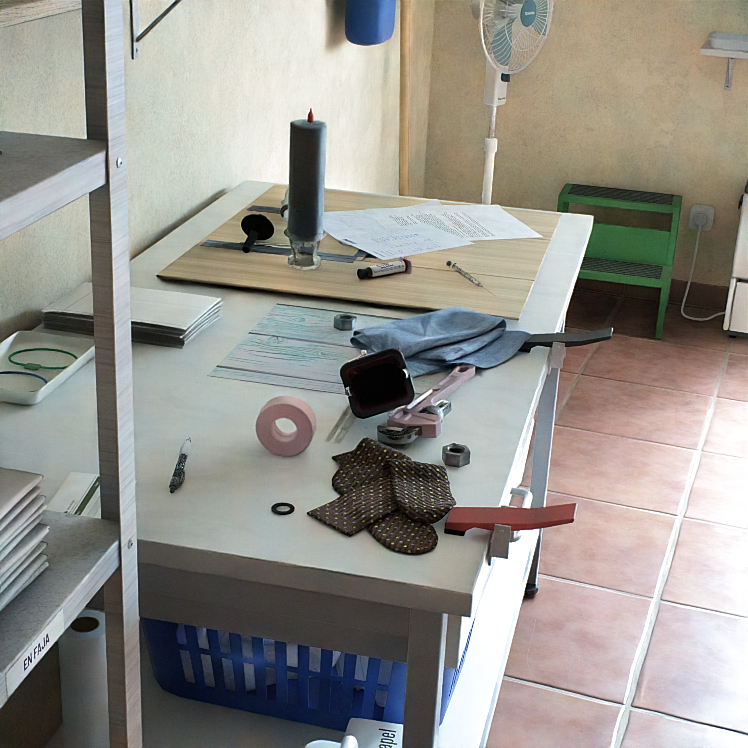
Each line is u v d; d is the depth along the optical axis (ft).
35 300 6.506
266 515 4.665
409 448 5.232
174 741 6.857
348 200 8.595
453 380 5.755
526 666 8.760
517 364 6.130
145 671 7.414
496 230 8.077
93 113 3.581
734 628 9.303
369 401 5.521
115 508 4.035
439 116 16.160
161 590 4.675
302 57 10.536
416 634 4.469
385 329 6.266
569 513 4.503
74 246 6.862
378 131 13.616
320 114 11.297
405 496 4.748
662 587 9.794
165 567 4.635
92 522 4.029
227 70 8.830
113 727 4.355
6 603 3.566
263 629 4.817
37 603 3.597
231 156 9.140
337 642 4.761
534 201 16.132
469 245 7.757
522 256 7.597
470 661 7.645
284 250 7.494
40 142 3.541
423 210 8.400
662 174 15.499
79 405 5.477
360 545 4.497
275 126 10.062
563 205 15.157
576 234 8.237
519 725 8.169
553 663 8.806
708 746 8.060
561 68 15.464
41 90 6.284
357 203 8.534
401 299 6.791
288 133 10.427
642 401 13.066
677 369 13.920
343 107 12.049
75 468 4.940
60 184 3.256
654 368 13.917
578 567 9.997
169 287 6.937
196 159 8.470
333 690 7.305
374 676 6.722
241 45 9.044
